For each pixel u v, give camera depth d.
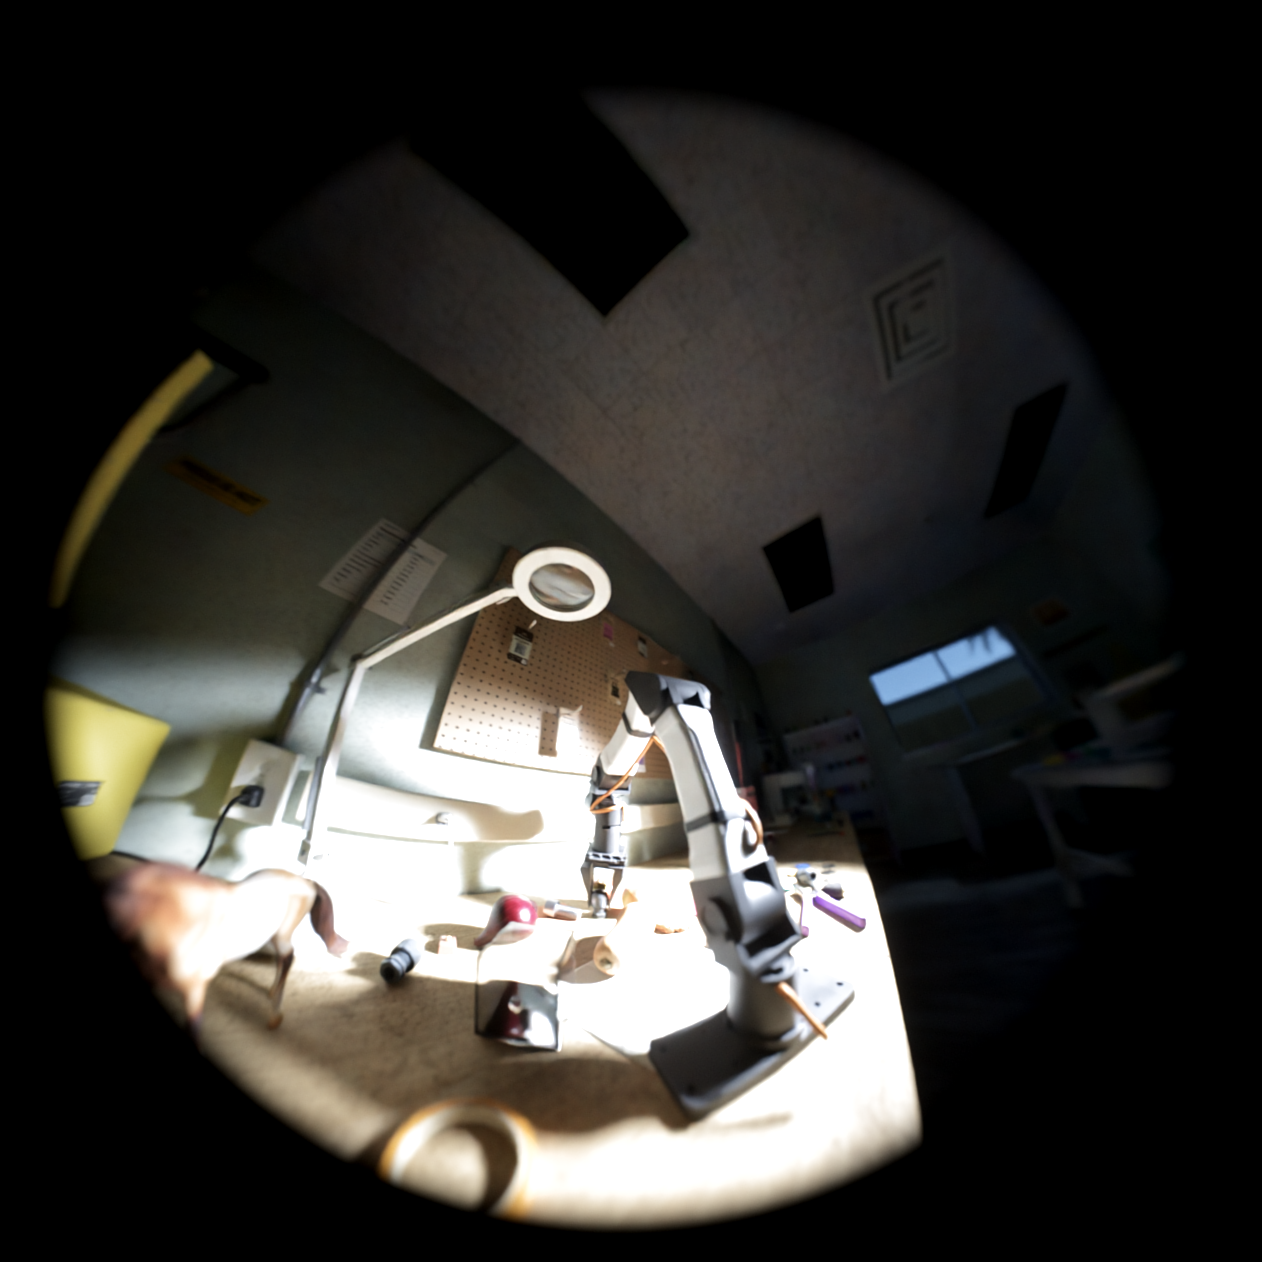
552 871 0.505
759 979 0.103
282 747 0.239
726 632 2.851
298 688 0.287
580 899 0.404
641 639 1.144
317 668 0.310
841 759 2.171
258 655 0.243
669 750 0.300
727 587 2.242
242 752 0.187
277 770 0.207
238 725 0.193
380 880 0.268
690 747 0.270
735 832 0.198
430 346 0.695
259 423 0.250
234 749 0.179
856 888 0.270
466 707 0.514
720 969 0.175
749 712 2.444
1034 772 0.434
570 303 0.645
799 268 0.426
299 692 0.287
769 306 0.592
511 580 0.758
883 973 0.097
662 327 0.737
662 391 0.998
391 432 0.578
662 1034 0.096
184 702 0.133
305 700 0.282
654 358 0.861
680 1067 0.066
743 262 0.459
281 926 0.062
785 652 3.247
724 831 0.198
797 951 0.176
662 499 1.554
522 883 0.443
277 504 0.297
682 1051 0.079
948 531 1.370
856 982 0.102
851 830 0.625
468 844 0.411
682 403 1.044
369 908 0.188
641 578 1.626
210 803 0.128
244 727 0.200
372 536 0.474
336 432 0.424
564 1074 0.065
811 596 2.276
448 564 0.632
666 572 2.101
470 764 0.492
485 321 0.660
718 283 0.550
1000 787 0.991
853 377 0.756
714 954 0.131
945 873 0.901
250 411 0.227
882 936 0.144
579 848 0.587
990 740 1.196
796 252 0.375
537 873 0.479
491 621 0.650
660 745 0.395
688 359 0.854
